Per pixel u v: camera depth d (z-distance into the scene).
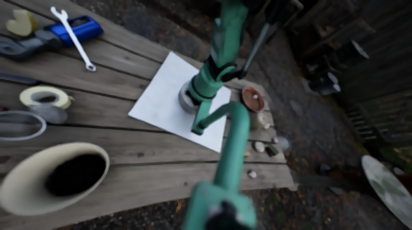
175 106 0.463
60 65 0.366
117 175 0.328
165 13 1.882
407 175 1.735
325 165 2.285
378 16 3.608
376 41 3.523
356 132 3.539
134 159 0.354
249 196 1.427
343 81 3.788
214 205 0.103
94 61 0.406
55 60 0.367
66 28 0.363
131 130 0.379
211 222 0.094
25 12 0.330
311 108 3.036
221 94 0.610
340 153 2.761
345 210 2.097
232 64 0.316
